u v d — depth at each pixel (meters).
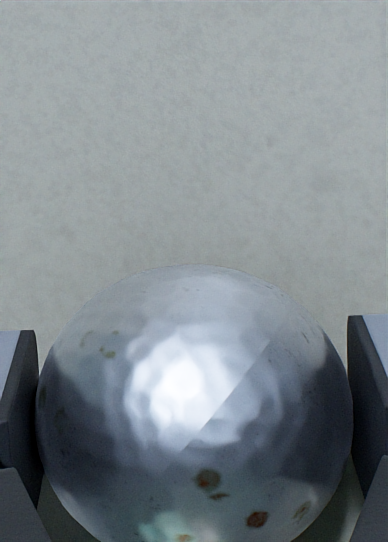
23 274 0.220
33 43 0.207
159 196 0.209
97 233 0.214
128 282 0.191
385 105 0.195
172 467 0.175
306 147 0.200
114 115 0.207
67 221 0.215
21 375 0.185
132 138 0.208
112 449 0.178
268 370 0.177
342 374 0.187
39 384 0.194
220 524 0.178
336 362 0.187
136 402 0.177
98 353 0.182
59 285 0.218
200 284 0.185
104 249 0.214
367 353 0.181
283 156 0.202
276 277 0.208
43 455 0.191
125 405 0.177
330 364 0.185
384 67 0.194
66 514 0.231
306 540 0.220
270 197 0.204
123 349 0.180
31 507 0.133
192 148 0.205
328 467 0.182
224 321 0.179
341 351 0.209
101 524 0.185
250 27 0.197
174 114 0.205
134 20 0.202
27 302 0.221
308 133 0.200
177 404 0.175
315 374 0.181
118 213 0.212
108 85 0.206
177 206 0.209
